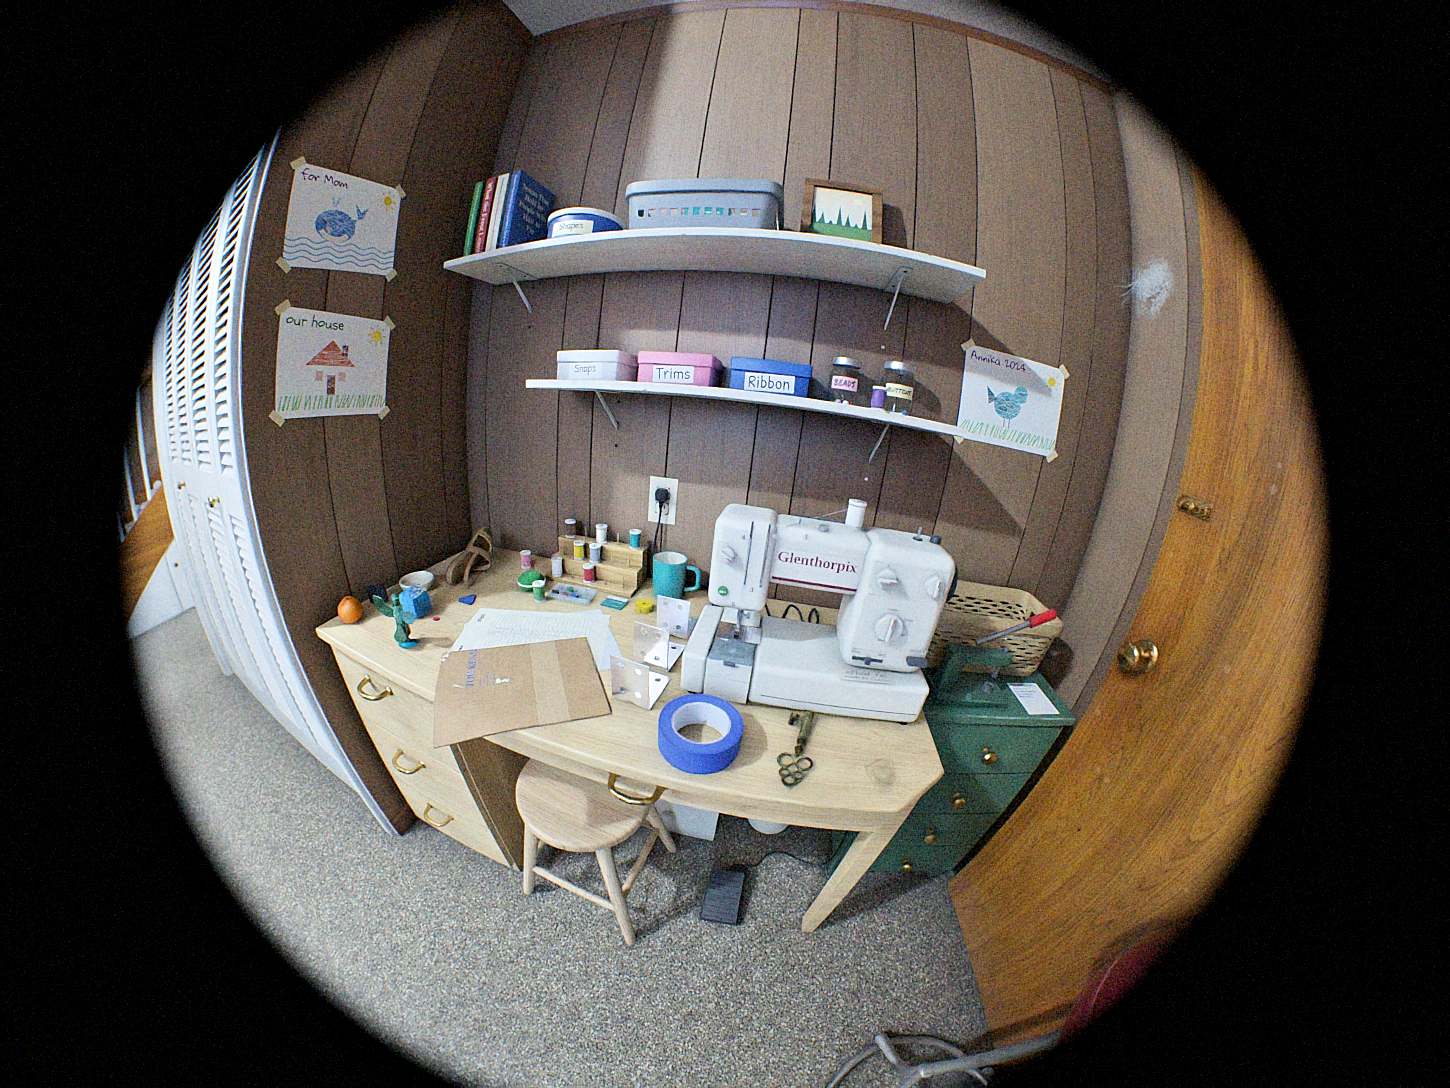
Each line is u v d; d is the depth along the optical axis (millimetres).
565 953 597
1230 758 228
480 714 487
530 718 502
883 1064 357
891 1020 462
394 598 554
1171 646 398
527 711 513
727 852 957
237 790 552
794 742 533
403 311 654
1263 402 223
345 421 589
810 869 909
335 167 326
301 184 282
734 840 999
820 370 797
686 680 602
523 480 999
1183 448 474
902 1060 332
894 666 564
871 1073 340
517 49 516
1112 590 677
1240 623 270
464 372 916
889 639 539
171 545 975
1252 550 260
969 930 631
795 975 605
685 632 758
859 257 578
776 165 651
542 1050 352
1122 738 456
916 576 514
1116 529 686
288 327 394
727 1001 539
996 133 508
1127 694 473
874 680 556
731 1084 341
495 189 615
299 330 420
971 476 806
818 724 572
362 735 677
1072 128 433
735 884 815
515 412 941
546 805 629
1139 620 481
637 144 667
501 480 1011
